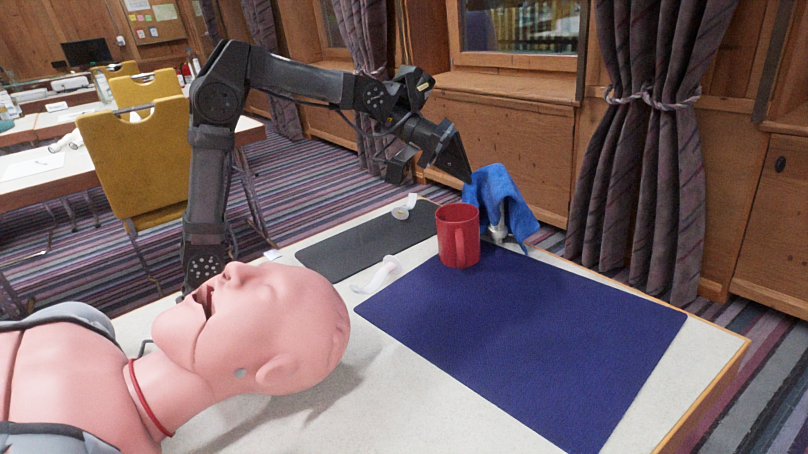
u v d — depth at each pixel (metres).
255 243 2.590
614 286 0.718
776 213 1.447
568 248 1.995
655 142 1.552
